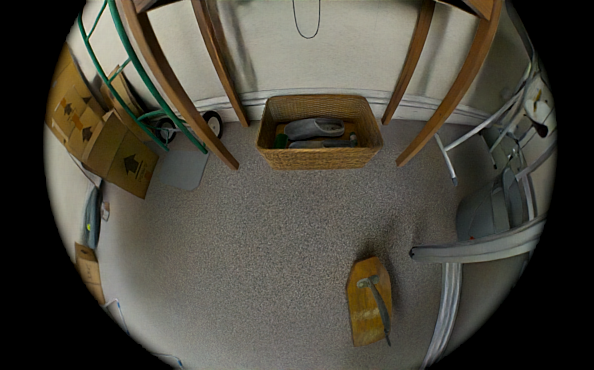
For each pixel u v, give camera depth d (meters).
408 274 0.291
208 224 0.449
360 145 0.609
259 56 0.471
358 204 0.479
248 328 0.205
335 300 0.286
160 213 0.451
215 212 0.479
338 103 0.596
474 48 0.111
